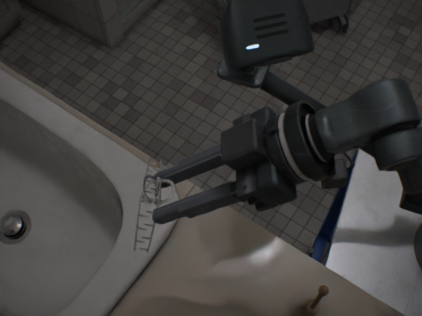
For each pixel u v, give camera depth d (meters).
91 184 0.820
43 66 1.970
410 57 1.943
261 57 0.472
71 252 0.806
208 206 0.454
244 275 0.661
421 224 0.821
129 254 0.663
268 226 1.605
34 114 0.783
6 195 0.862
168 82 1.908
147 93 1.884
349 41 1.990
